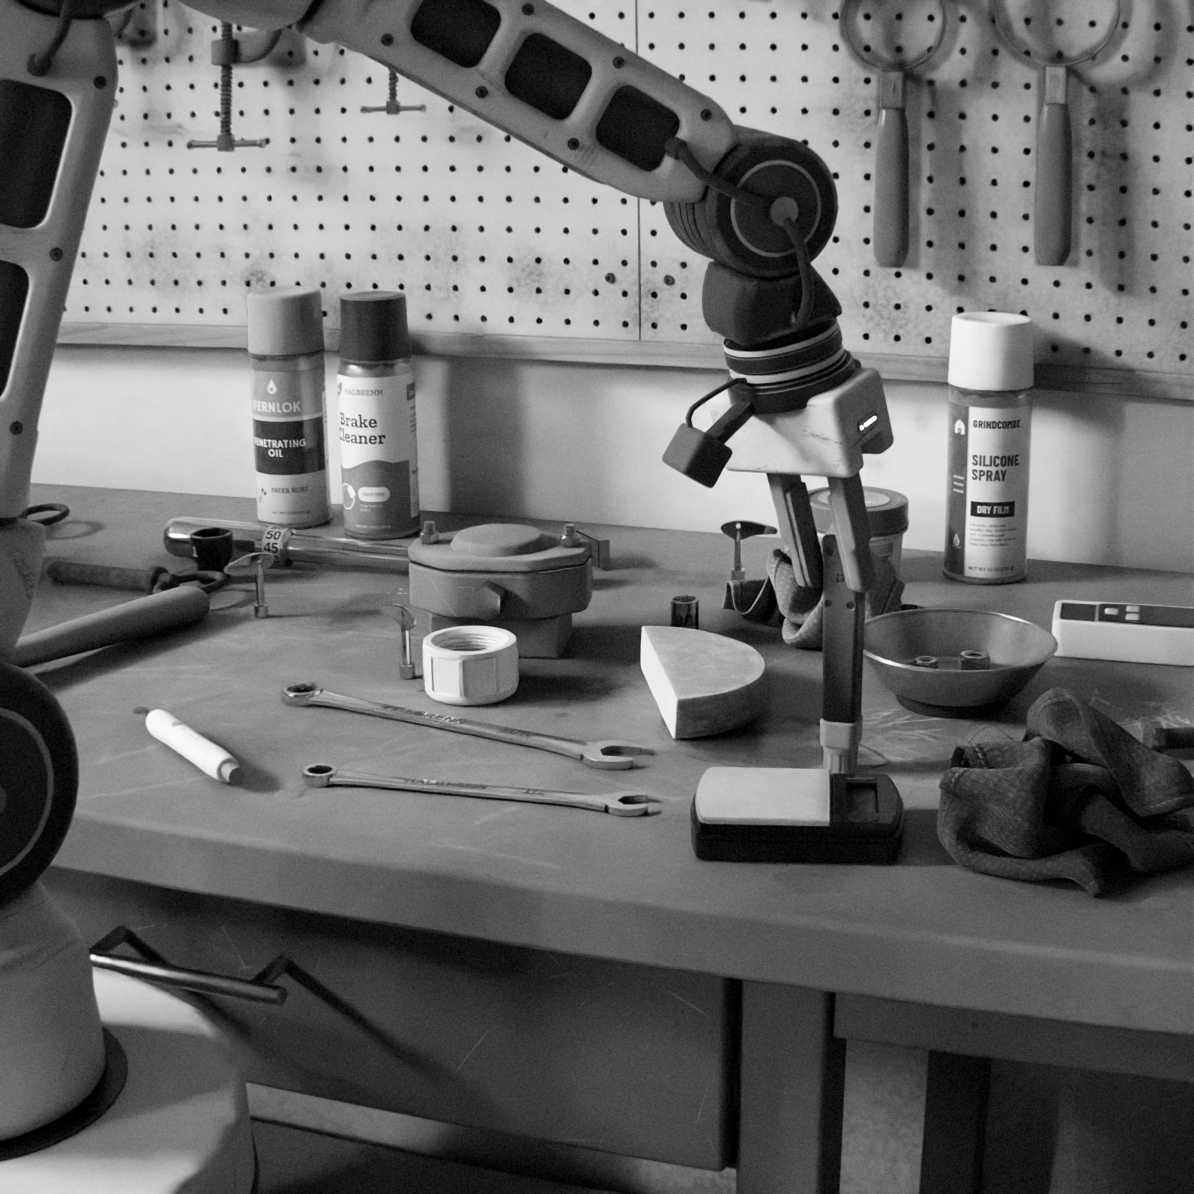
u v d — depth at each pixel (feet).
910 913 3.246
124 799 3.746
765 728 4.078
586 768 3.885
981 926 3.192
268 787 3.804
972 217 5.043
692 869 3.430
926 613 4.385
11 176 2.847
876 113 5.049
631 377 5.571
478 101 3.112
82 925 3.893
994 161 4.982
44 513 5.899
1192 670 4.386
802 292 3.384
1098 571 5.154
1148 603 4.878
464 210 5.507
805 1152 3.515
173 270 5.871
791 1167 3.534
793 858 3.439
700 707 4.004
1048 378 5.076
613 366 5.580
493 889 3.419
